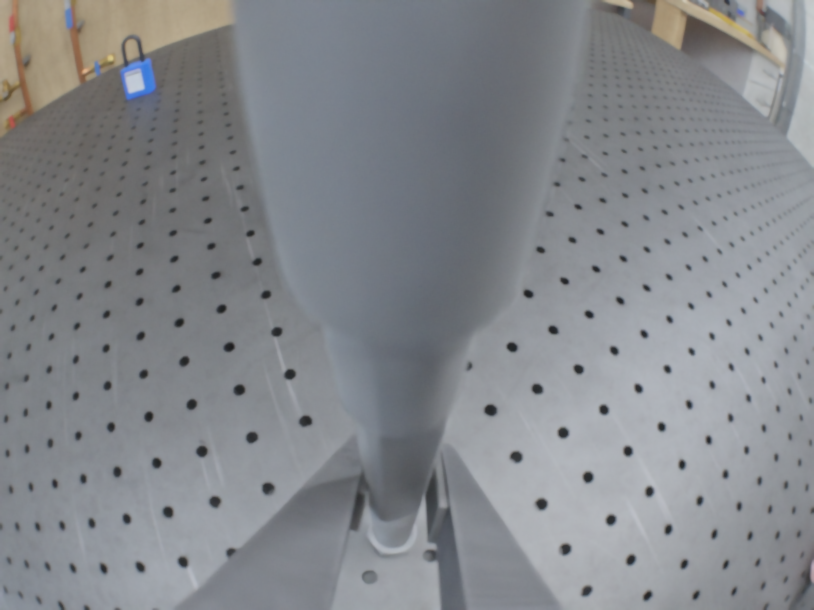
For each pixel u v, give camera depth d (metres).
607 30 0.633
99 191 0.295
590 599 0.134
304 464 0.177
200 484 0.167
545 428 0.187
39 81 0.695
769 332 0.217
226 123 0.345
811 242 0.289
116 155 0.329
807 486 0.140
